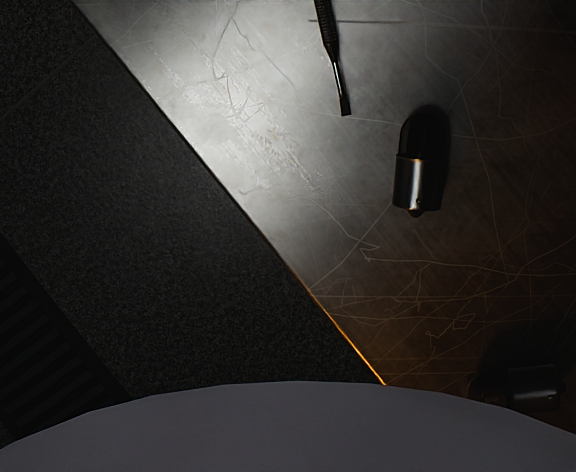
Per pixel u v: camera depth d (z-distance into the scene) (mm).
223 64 288
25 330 1258
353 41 277
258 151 287
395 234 276
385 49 274
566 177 260
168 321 1206
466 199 269
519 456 52
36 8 1239
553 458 53
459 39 268
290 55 283
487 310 268
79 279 1238
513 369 259
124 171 1215
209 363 1193
